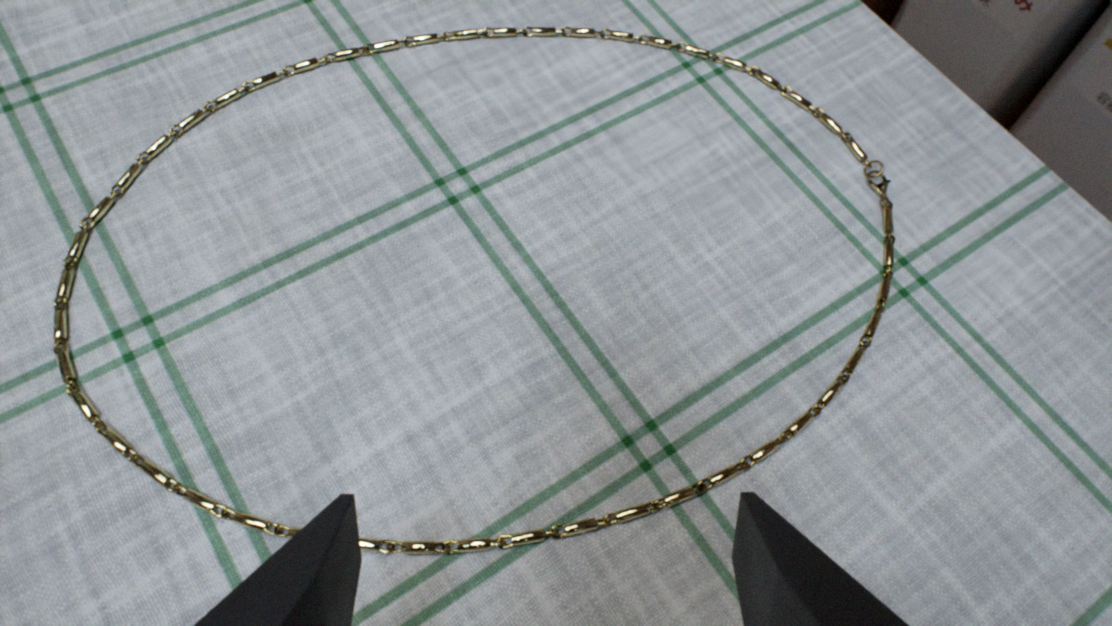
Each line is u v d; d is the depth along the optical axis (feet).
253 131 0.626
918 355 0.580
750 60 0.708
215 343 0.540
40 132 0.609
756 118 0.676
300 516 0.491
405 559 0.484
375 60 0.672
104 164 0.601
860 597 0.245
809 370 0.567
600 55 0.696
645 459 0.526
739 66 0.696
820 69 0.710
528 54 0.689
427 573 0.481
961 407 0.563
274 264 0.572
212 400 0.521
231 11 0.684
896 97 0.701
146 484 0.493
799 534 0.278
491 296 0.574
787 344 0.576
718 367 0.562
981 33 3.501
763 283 0.599
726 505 0.516
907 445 0.546
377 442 0.517
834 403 0.557
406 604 0.472
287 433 0.515
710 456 0.531
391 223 0.597
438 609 0.472
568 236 0.604
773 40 0.722
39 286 0.549
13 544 0.471
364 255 0.582
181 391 0.522
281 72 0.648
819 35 0.730
